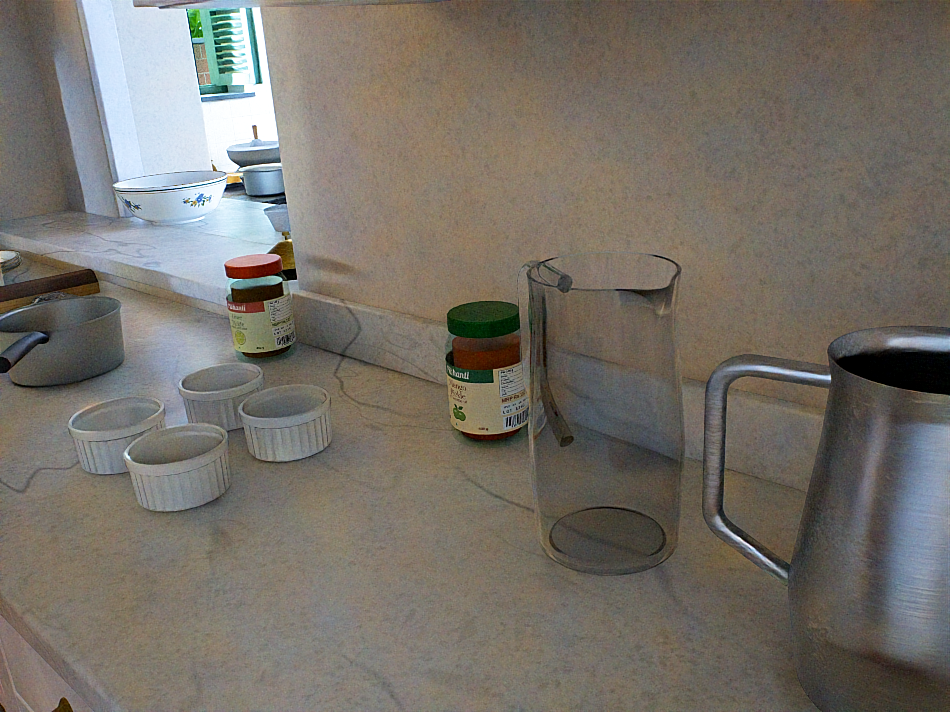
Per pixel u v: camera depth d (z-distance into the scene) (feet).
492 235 2.898
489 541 2.185
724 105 2.211
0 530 2.398
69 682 1.894
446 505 2.370
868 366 1.564
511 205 2.802
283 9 3.298
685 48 2.238
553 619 1.875
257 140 18.476
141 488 2.428
